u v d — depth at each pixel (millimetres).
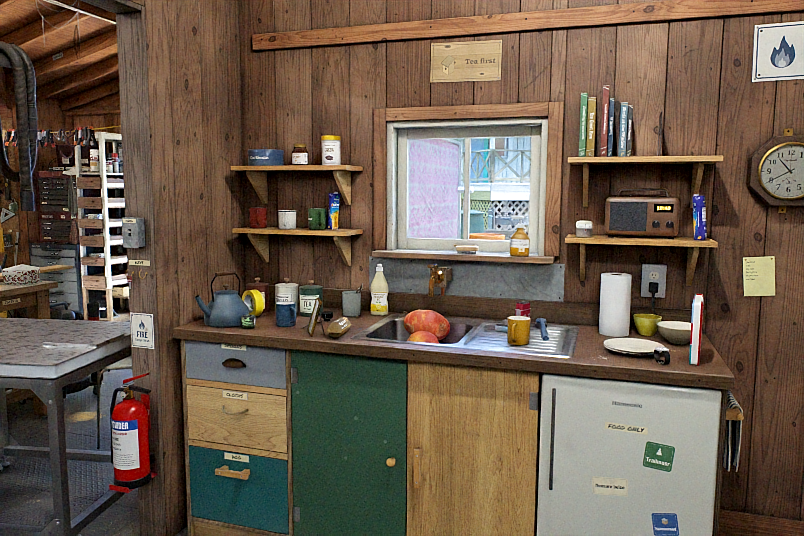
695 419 1905
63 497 2405
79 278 6756
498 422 2124
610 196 2477
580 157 2296
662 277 2410
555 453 2051
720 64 2307
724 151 2334
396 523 2286
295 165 2682
